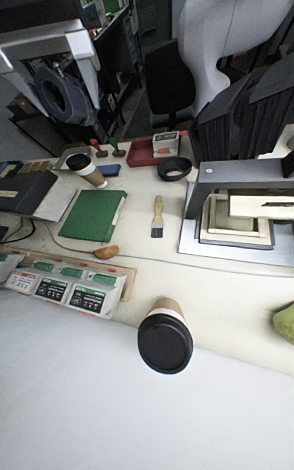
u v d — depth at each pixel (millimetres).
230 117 191
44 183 293
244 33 272
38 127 1425
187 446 91
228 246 224
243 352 178
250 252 213
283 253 202
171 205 298
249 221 223
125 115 2230
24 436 85
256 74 1880
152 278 242
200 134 231
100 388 120
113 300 192
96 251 233
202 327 198
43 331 183
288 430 107
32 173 321
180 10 2297
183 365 111
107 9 1615
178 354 116
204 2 248
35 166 548
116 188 358
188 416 108
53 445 83
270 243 202
